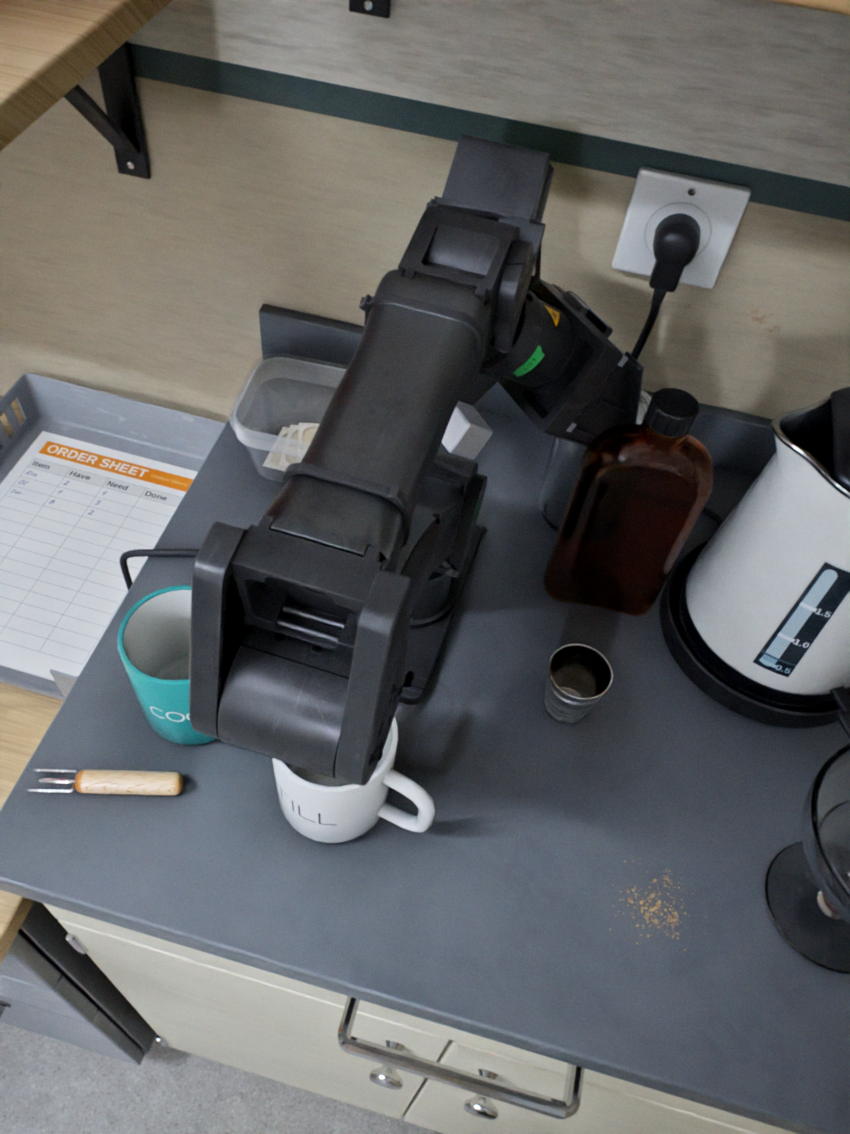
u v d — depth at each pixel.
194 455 1.020
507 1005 0.547
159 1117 1.261
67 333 0.958
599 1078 0.659
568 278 0.752
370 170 0.722
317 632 0.395
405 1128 1.274
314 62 0.667
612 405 0.626
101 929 0.709
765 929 0.587
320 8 0.636
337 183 0.739
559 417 0.601
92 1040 1.129
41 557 0.917
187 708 0.586
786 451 0.568
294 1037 0.880
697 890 0.599
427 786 0.631
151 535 0.945
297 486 0.379
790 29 0.572
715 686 0.678
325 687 0.391
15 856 0.580
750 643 0.646
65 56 0.496
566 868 0.602
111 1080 1.284
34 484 0.976
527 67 0.631
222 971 0.716
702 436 0.825
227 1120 1.265
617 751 0.658
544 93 0.642
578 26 0.602
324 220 0.769
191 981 0.786
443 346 0.426
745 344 0.757
